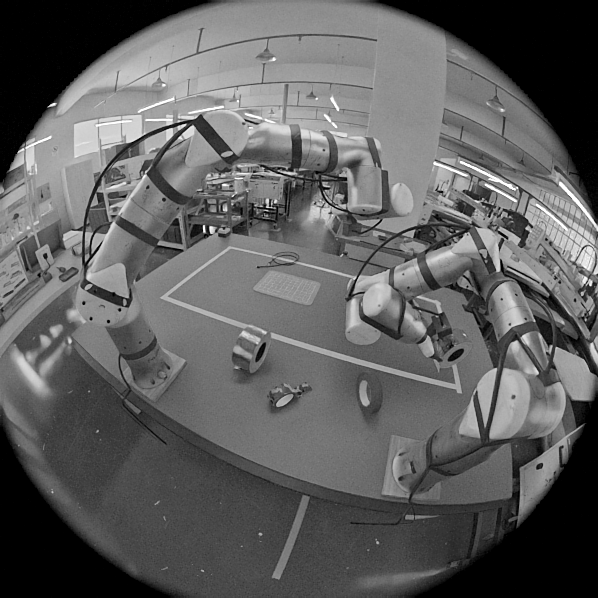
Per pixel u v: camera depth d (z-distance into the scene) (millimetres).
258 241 1546
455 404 633
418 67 878
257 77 3941
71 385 1177
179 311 904
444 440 332
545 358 228
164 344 753
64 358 1342
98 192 4244
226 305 964
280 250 1452
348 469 482
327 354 797
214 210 4857
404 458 452
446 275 494
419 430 566
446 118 4946
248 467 474
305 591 463
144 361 543
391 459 486
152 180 299
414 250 1539
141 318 501
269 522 815
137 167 5504
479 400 268
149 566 408
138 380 575
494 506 298
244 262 1284
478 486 379
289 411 613
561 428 436
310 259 1383
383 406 638
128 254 336
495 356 1847
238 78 4019
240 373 701
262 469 474
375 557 622
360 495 423
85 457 814
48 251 947
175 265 1209
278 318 929
